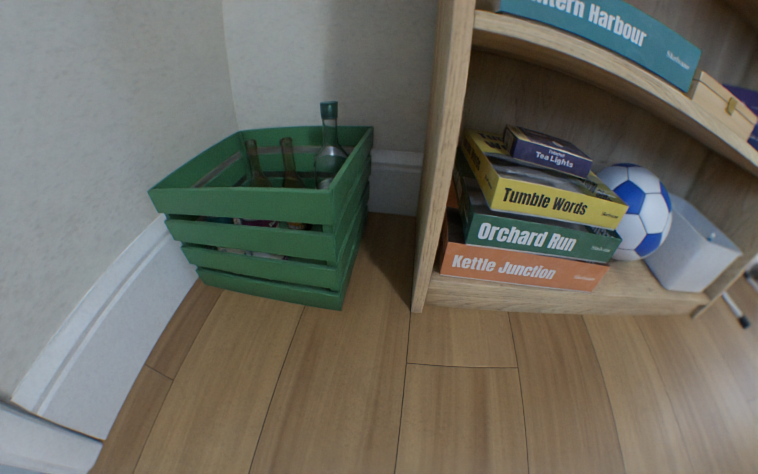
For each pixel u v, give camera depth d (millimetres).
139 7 175
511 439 274
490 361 373
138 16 182
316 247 336
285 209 296
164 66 278
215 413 280
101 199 233
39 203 134
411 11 357
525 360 370
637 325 400
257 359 359
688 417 217
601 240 300
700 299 339
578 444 248
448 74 198
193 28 300
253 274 404
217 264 402
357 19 378
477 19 159
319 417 302
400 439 285
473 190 461
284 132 510
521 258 348
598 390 309
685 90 133
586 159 300
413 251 568
